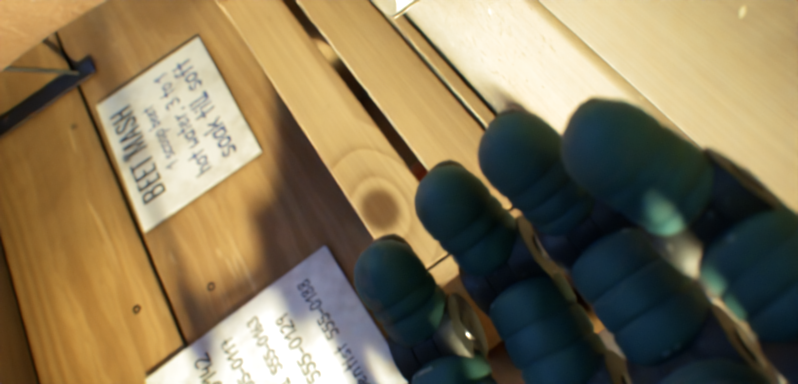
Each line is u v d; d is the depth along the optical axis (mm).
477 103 314
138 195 600
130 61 689
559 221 86
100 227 603
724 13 111
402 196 304
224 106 616
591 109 67
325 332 489
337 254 520
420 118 320
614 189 66
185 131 617
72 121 674
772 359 62
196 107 626
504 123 84
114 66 692
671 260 68
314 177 558
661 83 147
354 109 335
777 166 126
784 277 60
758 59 110
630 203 67
